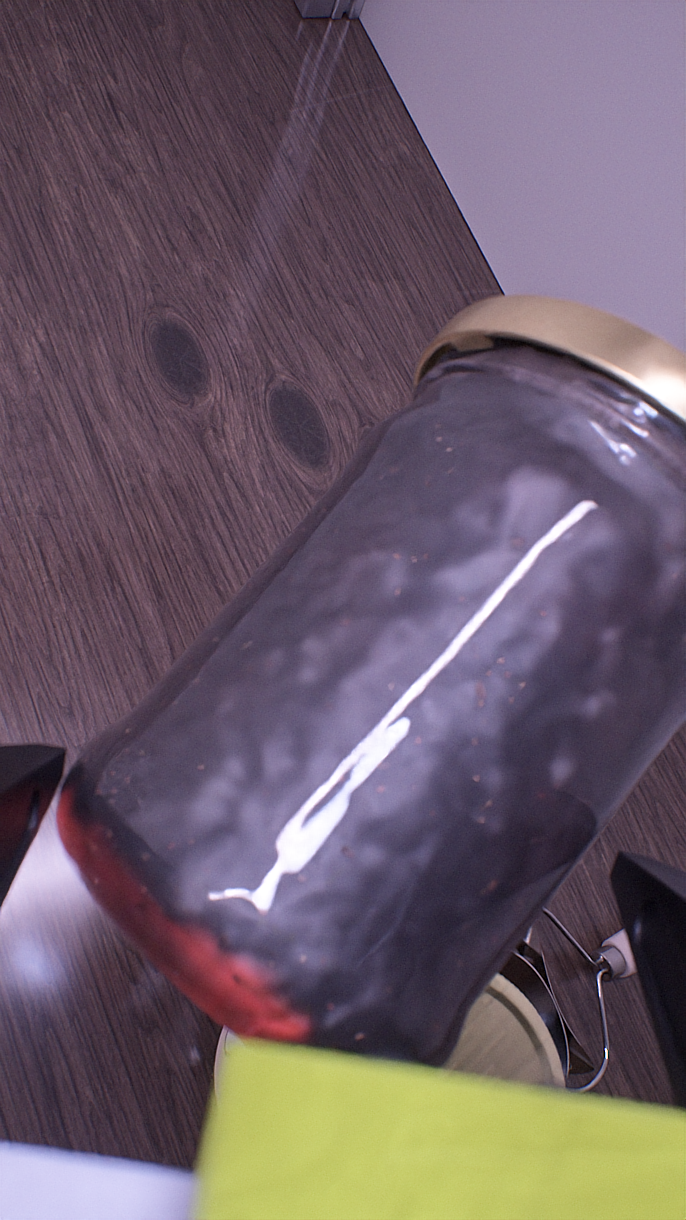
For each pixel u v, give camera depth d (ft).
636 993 1.335
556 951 1.320
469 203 1.753
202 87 1.688
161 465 1.393
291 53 1.792
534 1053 0.806
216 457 1.427
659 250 1.404
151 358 1.453
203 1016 1.145
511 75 1.565
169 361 1.461
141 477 1.375
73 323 1.431
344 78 1.814
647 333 0.403
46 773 0.403
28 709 1.208
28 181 1.497
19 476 1.316
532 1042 0.808
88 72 1.616
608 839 1.409
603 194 1.467
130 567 1.321
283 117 1.725
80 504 1.330
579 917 1.349
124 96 1.622
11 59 1.573
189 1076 1.117
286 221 1.639
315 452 1.488
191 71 1.693
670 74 1.301
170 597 1.324
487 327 0.442
